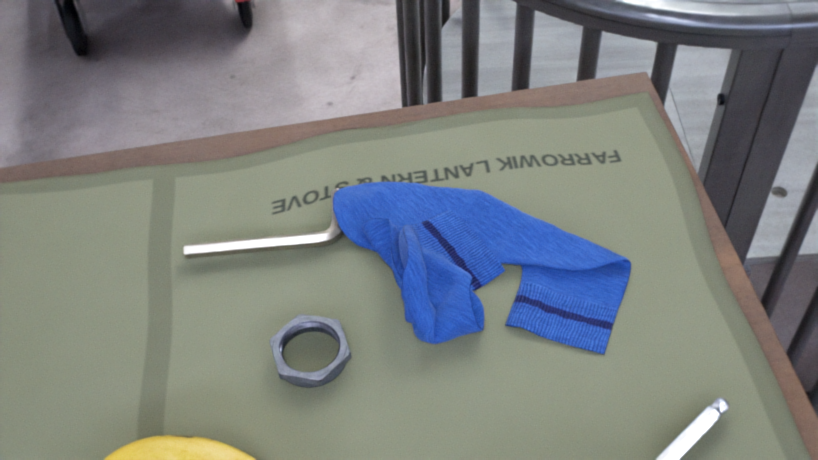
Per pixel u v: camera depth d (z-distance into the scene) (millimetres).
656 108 854
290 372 679
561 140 833
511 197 794
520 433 664
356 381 691
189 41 2259
